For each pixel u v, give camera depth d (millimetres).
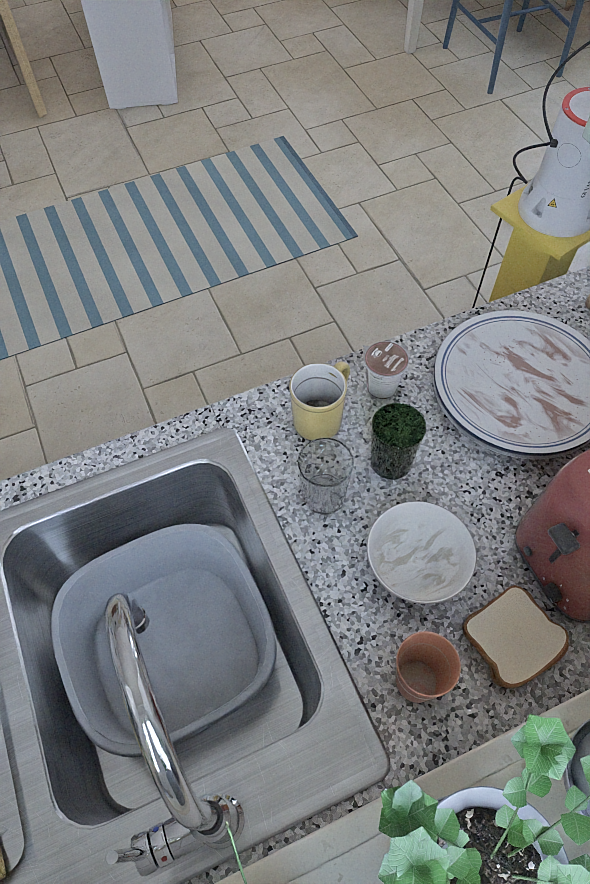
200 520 1133
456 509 951
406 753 789
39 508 958
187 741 969
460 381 1030
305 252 2481
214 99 2992
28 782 777
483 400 1016
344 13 3350
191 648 1033
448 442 1008
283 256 2471
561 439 968
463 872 395
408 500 959
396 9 3363
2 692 829
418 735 799
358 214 2591
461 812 472
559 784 557
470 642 841
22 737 802
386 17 3325
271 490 971
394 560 900
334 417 963
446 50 3167
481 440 975
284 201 2628
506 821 448
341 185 2680
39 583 1024
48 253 2496
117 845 743
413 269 2435
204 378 2193
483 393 1023
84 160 2783
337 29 3276
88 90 3042
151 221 2579
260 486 970
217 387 2174
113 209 2617
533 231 1270
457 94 2986
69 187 2696
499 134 2834
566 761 429
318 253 2484
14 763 788
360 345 2256
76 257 2483
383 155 2773
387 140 2824
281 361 2226
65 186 2699
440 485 971
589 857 375
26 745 797
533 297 1157
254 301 2365
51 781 783
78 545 1038
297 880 526
